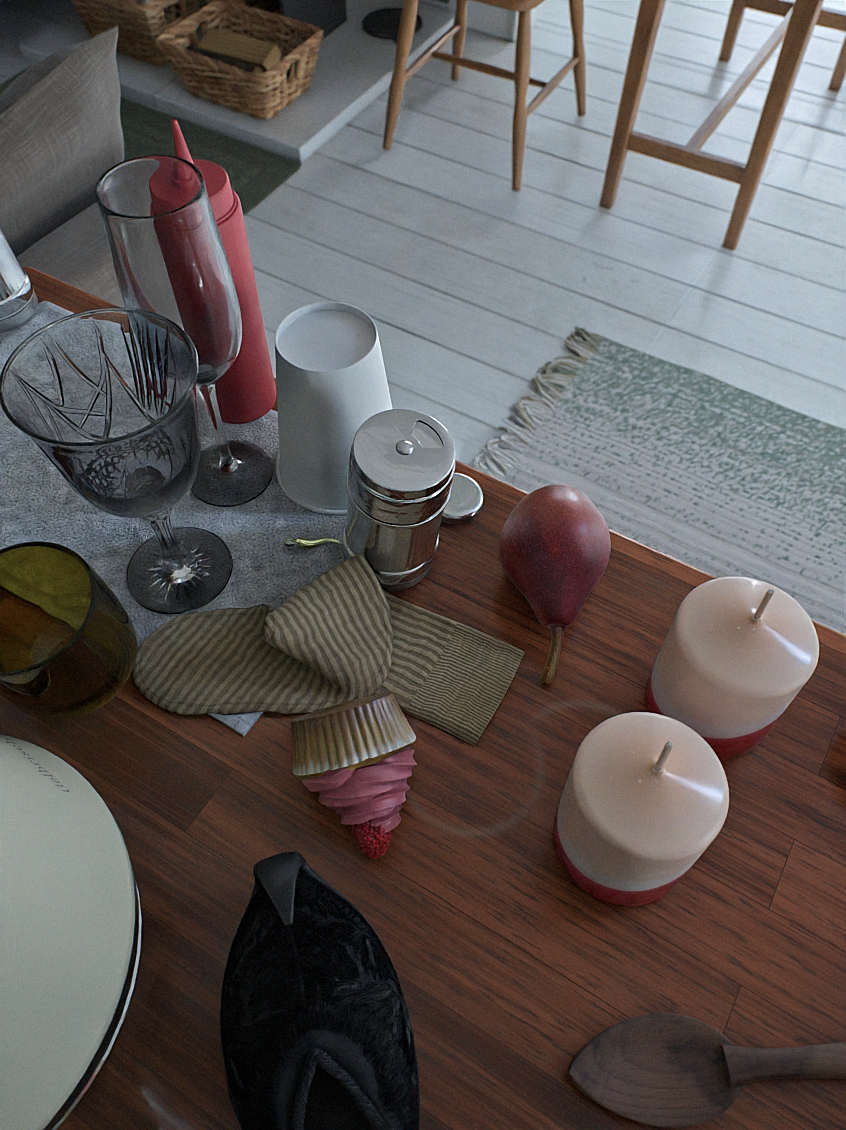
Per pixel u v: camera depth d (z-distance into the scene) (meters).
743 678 0.435
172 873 0.470
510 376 1.946
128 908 0.411
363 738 0.446
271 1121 0.375
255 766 0.503
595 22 2.810
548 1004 0.434
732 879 0.467
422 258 2.175
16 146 1.073
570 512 0.516
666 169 2.372
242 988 0.409
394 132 2.400
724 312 2.057
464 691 0.524
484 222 2.252
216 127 2.475
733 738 0.474
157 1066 0.421
